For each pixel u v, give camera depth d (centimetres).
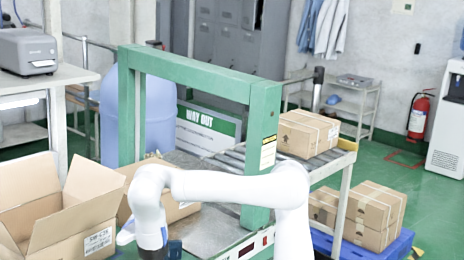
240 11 551.7
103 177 176.7
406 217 390.9
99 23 500.7
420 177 462.0
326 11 518.1
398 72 509.7
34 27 453.9
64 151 208.8
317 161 264.6
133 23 381.1
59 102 201.3
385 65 516.2
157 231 125.1
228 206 212.1
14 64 171.5
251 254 202.0
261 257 211.0
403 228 345.9
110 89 313.5
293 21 569.6
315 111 372.8
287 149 270.2
